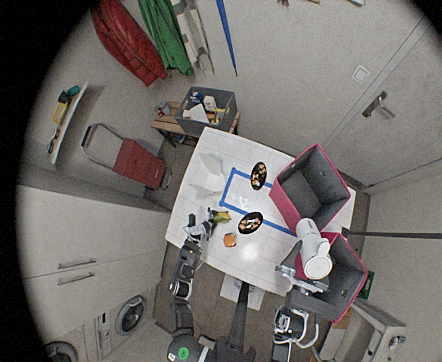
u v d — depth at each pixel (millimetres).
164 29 385
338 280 597
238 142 801
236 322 490
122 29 288
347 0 206
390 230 1031
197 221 758
